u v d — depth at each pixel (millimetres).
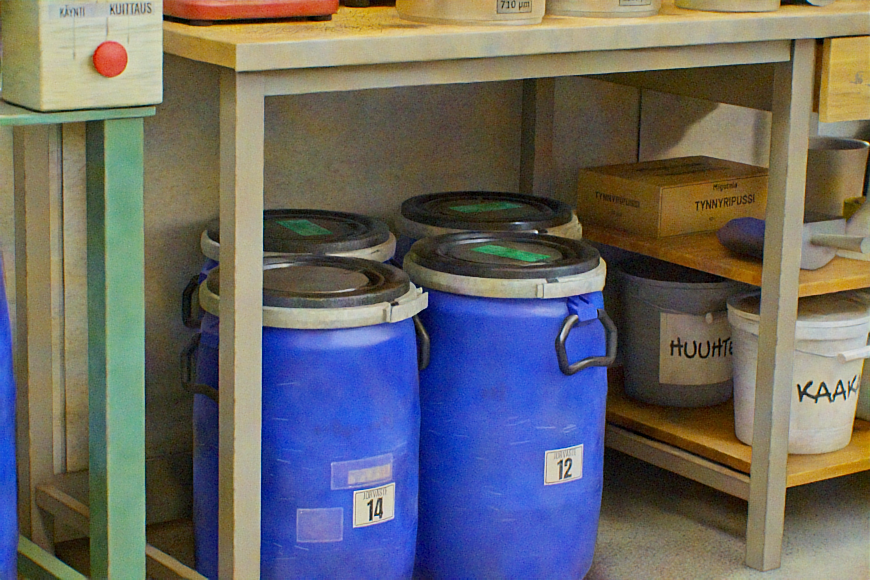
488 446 3059
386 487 2903
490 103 3712
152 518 3471
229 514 2741
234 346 2684
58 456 3356
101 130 2442
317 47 2628
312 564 2878
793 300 3247
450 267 3046
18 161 3142
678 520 3558
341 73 2705
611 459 3881
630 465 3848
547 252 3164
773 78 3250
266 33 2672
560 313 3049
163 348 3428
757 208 3693
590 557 3206
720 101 3350
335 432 2845
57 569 2721
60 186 3273
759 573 3321
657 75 3462
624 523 3537
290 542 2871
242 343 2688
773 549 3329
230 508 2737
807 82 3174
